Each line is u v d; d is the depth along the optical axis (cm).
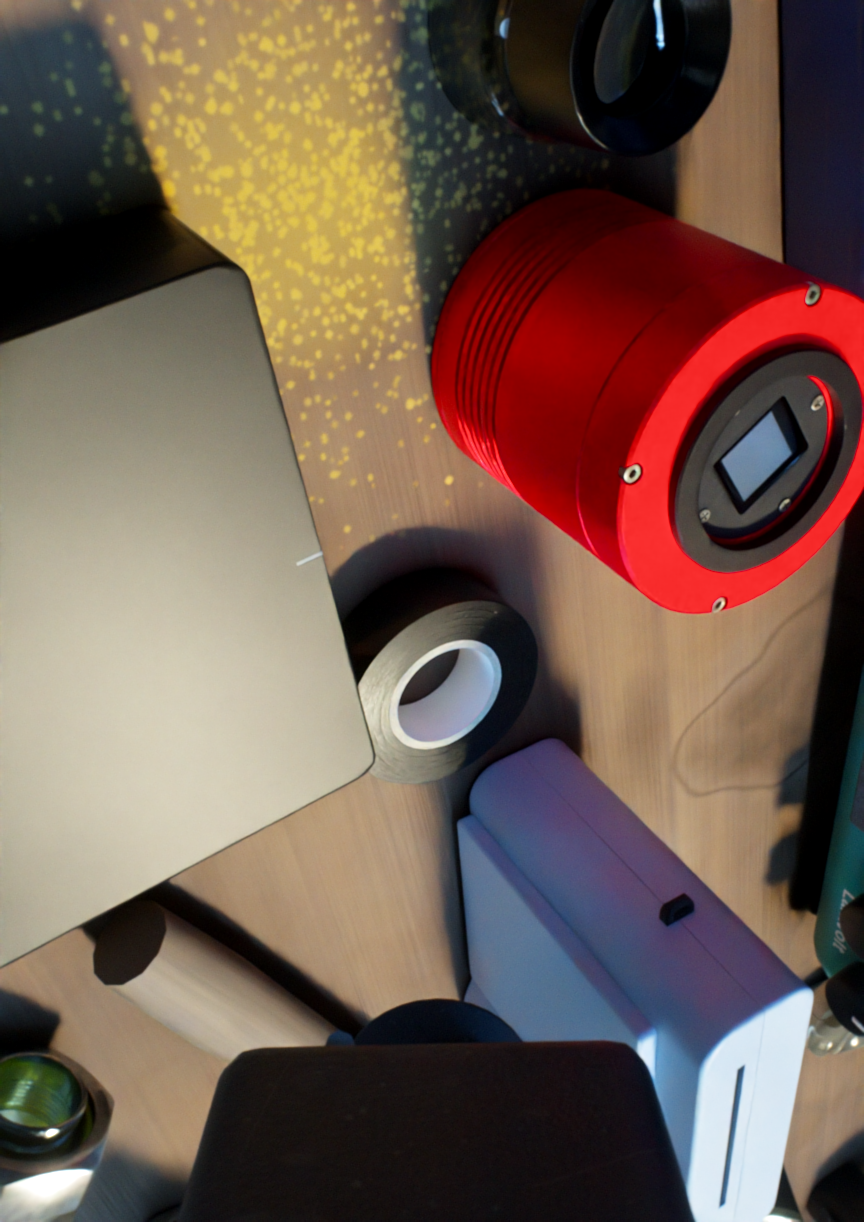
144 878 28.5
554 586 36.9
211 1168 7.6
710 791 47.3
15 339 20.7
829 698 48.4
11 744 24.8
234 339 22.8
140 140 24.2
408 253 28.5
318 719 28.8
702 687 43.5
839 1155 76.6
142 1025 37.2
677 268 25.7
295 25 24.6
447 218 28.6
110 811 27.0
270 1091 8.4
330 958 40.3
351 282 28.1
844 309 25.5
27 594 23.3
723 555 27.0
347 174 26.8
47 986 34.3
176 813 28.0
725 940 33.2
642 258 26.3
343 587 32.6
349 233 27.5
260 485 24.7
